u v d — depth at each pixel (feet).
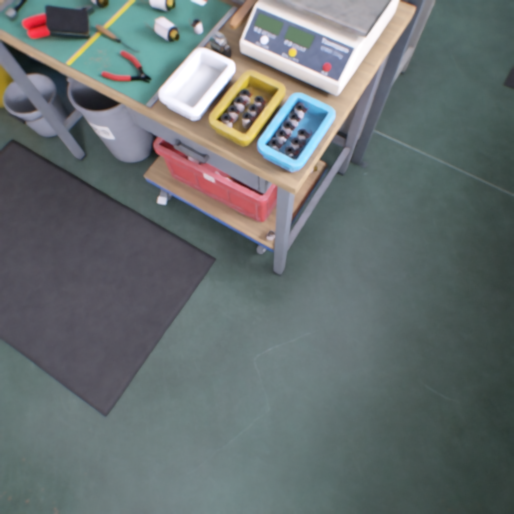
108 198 5.574
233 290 5.059
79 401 4.614
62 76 6.439
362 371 4.668
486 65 6.336
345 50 2.831
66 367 4.742
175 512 4.189
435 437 4.398
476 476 4.256
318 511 4.166
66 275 5.167
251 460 4.354
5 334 4.901
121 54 3.187
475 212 5.393
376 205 5.464
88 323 4.930
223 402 4.575
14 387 4.685
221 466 4.339
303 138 2.764
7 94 5.567
